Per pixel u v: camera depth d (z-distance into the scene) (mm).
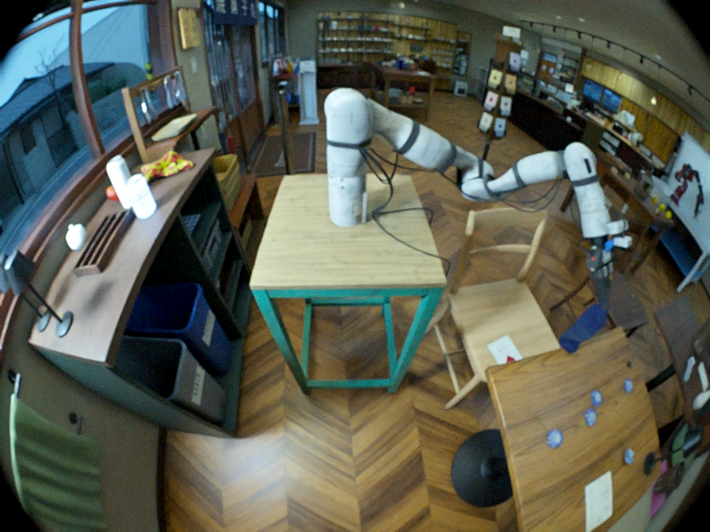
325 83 5249
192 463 893
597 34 1752
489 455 950
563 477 357
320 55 5033
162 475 798
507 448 439
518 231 2046
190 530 648
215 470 893
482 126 1960
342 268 604
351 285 577
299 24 4373
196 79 1333
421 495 874
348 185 608
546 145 3652
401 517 807
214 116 1738
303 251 636
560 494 329
